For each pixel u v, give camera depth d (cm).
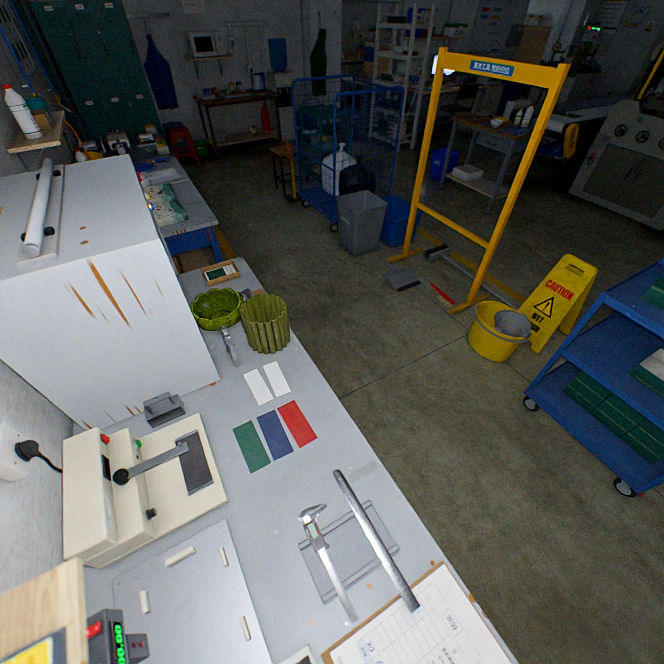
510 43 549.8
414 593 66.8
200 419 92.4
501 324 208.9
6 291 59.4
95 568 69.8
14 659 32.6
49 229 66.8
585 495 154.0
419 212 299.9
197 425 91.1
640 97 300.6
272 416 96.2
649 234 330.3
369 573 69.4
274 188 407.2
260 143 538.2
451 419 183.2
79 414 86.2
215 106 441.0
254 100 459.6
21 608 37.9
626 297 128.5
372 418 183.9
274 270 283.7
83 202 80.8
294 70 508.0
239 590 66.6
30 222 65.9
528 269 284.8
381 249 307.1
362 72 524.0
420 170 240.6
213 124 501.4
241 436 91.8
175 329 84.5
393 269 276.3
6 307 61.1
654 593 126.6
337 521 74.9
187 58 420.8
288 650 60.9
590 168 357.9
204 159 485.2
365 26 724.9
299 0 452.8
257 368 108.9
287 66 499.7
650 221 328.3
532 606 125.1
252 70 475.9
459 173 380.4
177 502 76.9
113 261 66.0
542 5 770.3
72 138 291.2
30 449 63.7
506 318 214.7
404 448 171.5
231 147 524.5
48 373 74.2
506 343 197.2
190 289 138.5
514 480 159.5
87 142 286.1
